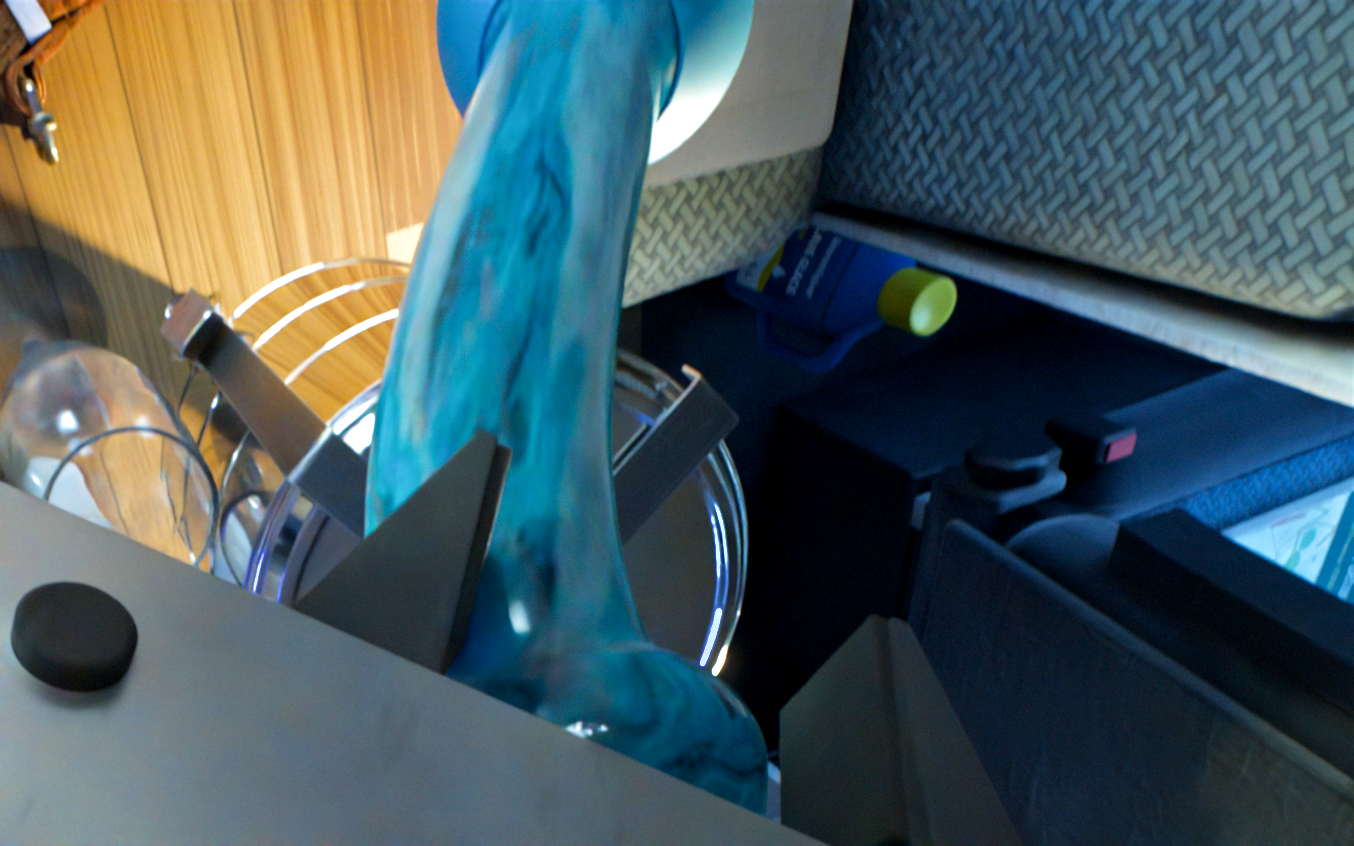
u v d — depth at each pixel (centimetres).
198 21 42.1
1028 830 130.0
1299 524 136.2
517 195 16.4
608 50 18.9
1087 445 123.6
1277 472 133.6
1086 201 70.2
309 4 42.8
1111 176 68.3
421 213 48.3
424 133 46.6
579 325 15.3
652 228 81.4
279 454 29.8
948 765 11.3
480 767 6.4
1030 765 126.7
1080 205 70.6
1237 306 70.3
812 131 76.0
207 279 47.2
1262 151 60.9
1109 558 115.5
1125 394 145.2
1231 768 102.1
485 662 13.0
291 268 48.0
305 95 44.5
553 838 6.3
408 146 46.7
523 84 18.3
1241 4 59.1
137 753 5.8
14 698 5.7
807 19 71.2
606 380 15.5
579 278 15.8
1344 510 137.1
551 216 16.2
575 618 13.0
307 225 47.2
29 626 5.8
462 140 18.4
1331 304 61.8
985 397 151.1
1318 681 97.0
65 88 42.0
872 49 79.2
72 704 5.8
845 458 152.0
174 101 43.3
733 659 186.1
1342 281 60.6
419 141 46.7
